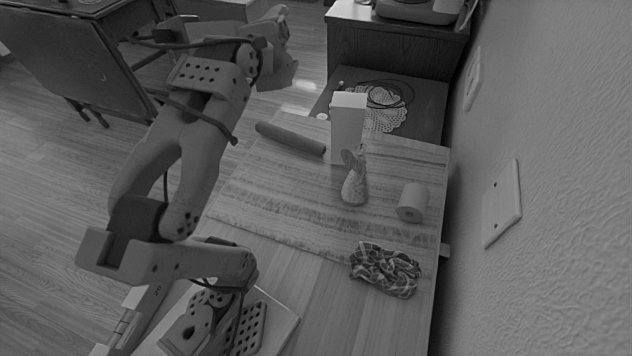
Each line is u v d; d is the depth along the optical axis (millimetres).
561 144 234
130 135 1740
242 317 343
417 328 362
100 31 1097
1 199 1461
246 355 319
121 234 171
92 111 1675
